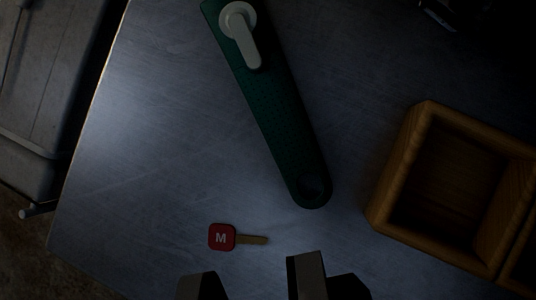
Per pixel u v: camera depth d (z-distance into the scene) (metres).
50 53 0.411
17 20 0.415
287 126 0.262
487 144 0.217
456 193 0.246
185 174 0.314
